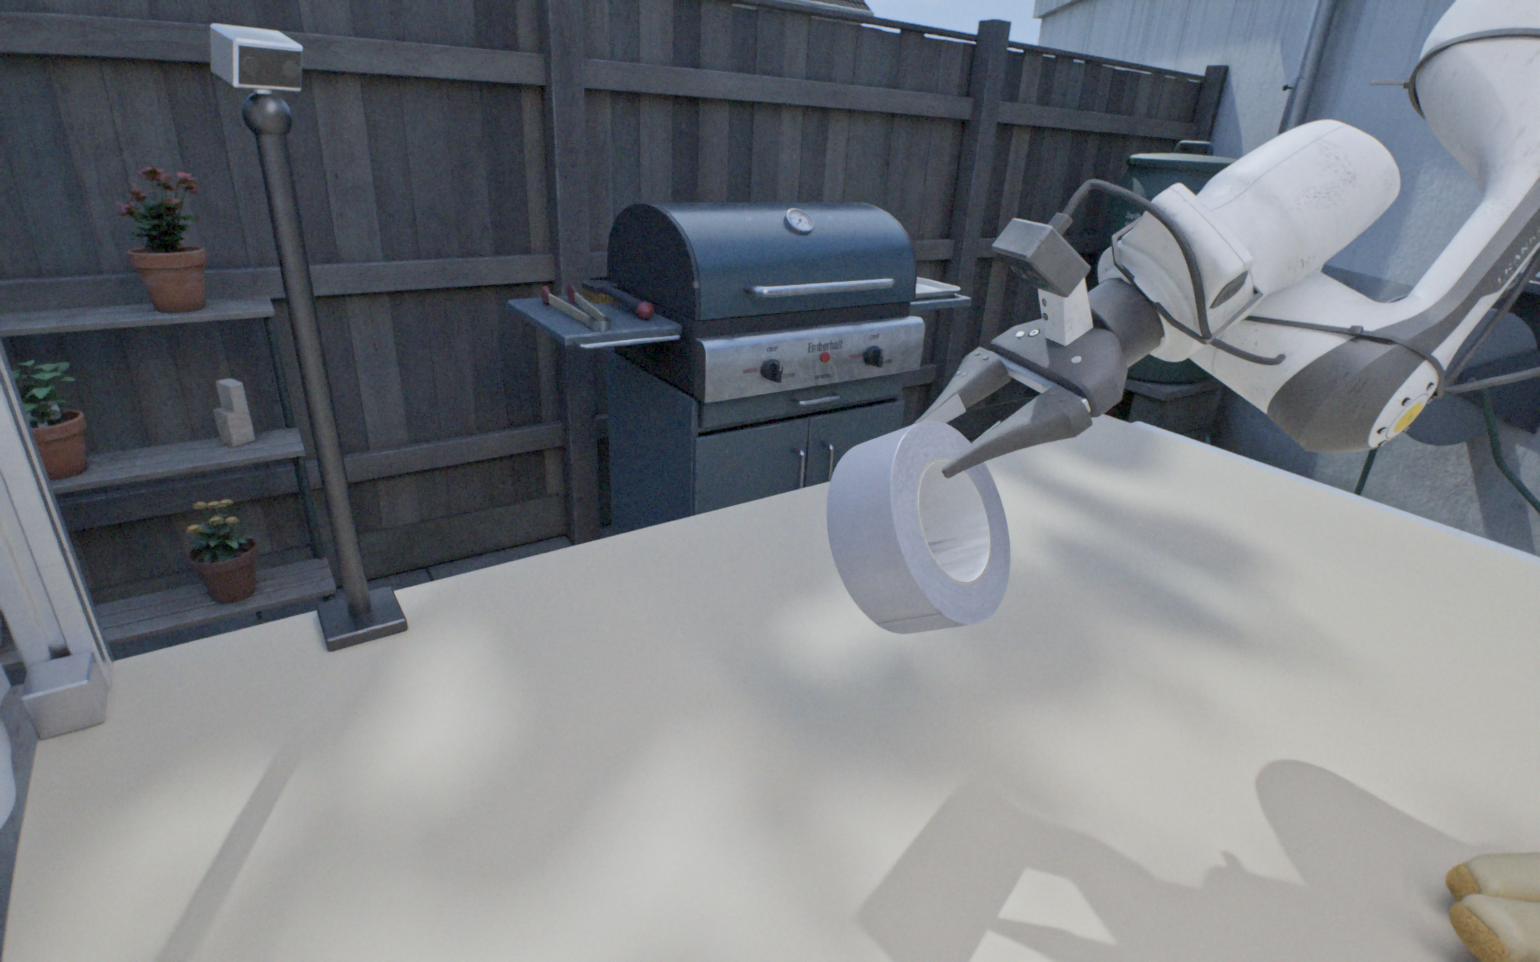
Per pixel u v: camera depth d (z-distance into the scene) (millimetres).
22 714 745
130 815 449
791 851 457
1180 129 3719
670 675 600
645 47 2225
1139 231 467
